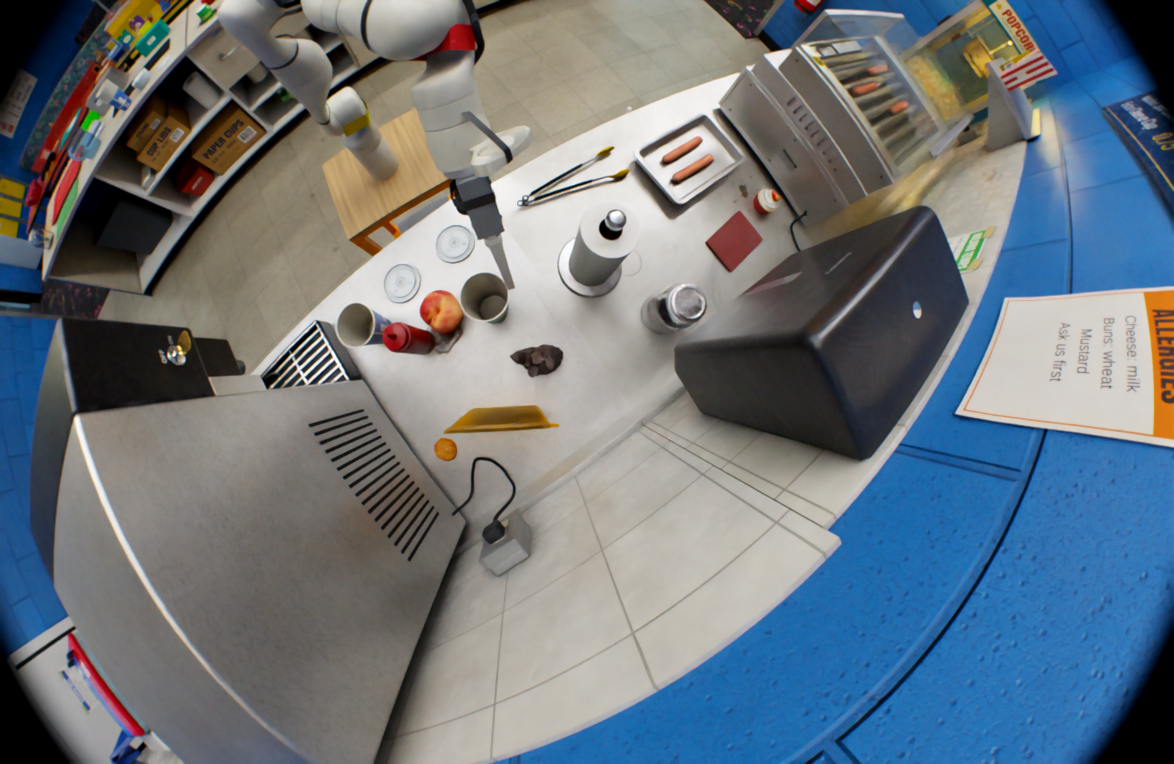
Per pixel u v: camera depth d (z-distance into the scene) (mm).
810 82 531
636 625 259
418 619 396
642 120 804
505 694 248
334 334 710
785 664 155
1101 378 71
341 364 711
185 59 640
